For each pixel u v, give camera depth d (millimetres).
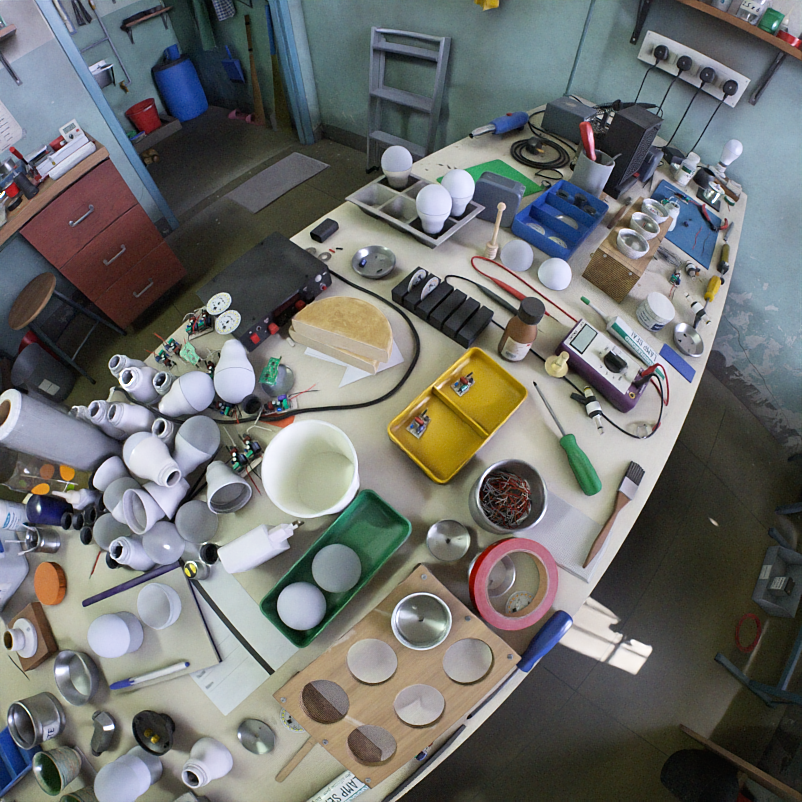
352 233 578
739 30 414
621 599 990
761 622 884
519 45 877
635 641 928
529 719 853
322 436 377
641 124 472
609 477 413
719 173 703
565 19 702
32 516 328
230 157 2016
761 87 467
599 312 487
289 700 271
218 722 301
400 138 1563
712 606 941
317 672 284
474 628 300
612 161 544
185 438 381
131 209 1012
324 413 452
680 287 540
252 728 300
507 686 323
